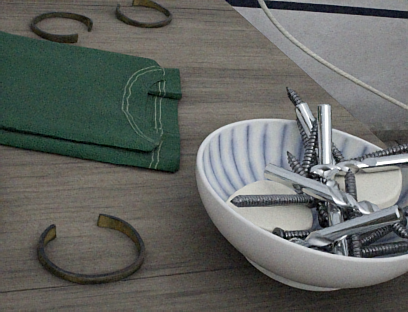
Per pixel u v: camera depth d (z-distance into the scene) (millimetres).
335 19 2792
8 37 725
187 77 763
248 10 2637
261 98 758
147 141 621
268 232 469
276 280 525
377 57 2964
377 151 594
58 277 481
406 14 2902
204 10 930
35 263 487
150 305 478
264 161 598
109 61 733
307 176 555
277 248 468
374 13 2843
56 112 631
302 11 2721
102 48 778
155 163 607
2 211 524
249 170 589
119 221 531
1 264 479
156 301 482
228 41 863
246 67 813
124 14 867
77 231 524
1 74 668
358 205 507
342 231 485
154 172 606
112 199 564
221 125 694
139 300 479
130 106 678
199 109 711
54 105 640
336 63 2907
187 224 558
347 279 476
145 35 829
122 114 646
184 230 551
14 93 644
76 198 555
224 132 570
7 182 553
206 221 566
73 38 771
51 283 475
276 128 599
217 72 787
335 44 2853
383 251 517
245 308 494
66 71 695
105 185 577
